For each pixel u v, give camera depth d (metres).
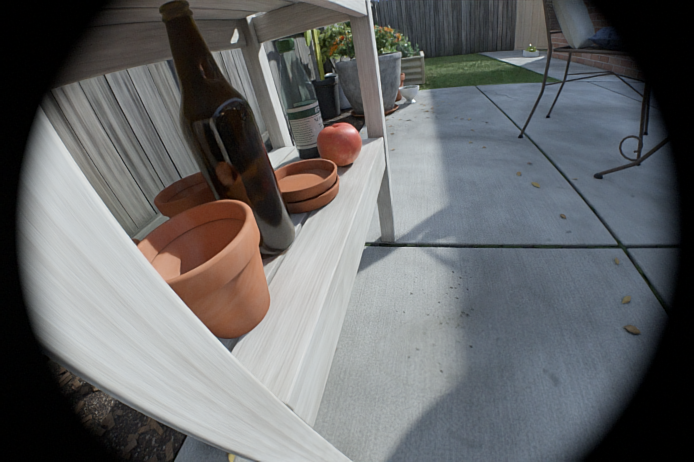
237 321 0.210
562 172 0.944
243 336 0.226
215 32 0.432
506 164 1.056
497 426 0.370
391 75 1.804
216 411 0.106
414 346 0.517
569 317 0.487
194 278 0.157
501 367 0.445
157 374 0.081
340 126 0.455
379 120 0.573
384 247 0.778
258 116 1.644
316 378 0.227
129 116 0.849
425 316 0.568
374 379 0.477
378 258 0.745
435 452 0.361
